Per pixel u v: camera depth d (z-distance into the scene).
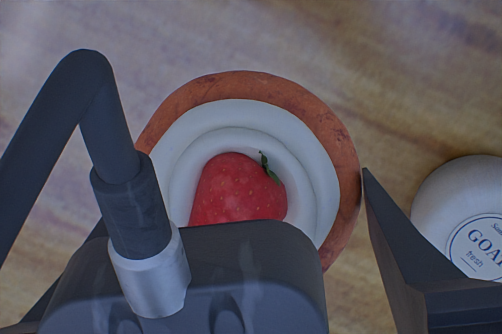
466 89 0.483
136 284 0.144
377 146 0.500
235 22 0.475
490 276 0.482
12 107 0.503
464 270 0.482
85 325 0.152
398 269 0.261
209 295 0.149
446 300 0.230
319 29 0.474
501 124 0.490
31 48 0.488
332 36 0.476
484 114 0.488
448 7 0.466
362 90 0.487
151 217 0.136
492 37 0.471
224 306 0.152
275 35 0.477
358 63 0.481
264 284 0.148
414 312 0.251
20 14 0.480
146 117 0.501
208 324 0.151
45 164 0.114
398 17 0.469
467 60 0.477
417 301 0.243
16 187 0.112
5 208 0.111
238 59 0.484
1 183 0.112
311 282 0.155
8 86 0.498
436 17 0.468
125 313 0.152
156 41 0.482
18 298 0.556
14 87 0.498
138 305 0.148
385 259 0.279
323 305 0.155
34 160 0.113
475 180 0.469
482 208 0.467
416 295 0.243
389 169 0.505
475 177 0.472
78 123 0.124
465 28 0.470
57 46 0.487
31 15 0.480
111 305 0.151
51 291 0.272
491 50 0.474
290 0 0.469
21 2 0.478
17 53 0.490
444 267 0.257
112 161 0.127
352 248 0.527
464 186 0.468
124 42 0.484
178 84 0.492
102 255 0.165
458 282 0.245
